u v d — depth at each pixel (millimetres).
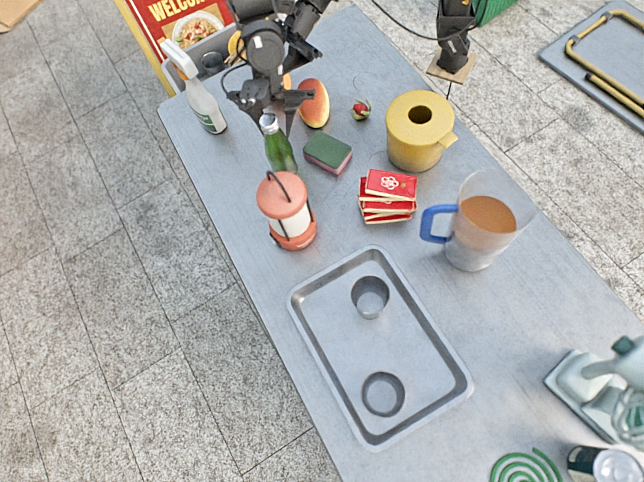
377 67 1064
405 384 779
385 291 787
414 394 771
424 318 799
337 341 823
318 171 972
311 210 882
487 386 762
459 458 726
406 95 878
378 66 1065
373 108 1019
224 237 939
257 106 747
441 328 809
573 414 729
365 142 986
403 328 817
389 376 708
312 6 868
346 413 747
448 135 832
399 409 668
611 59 1857
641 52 1851
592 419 701
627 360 538
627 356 544
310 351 794
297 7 867
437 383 773
